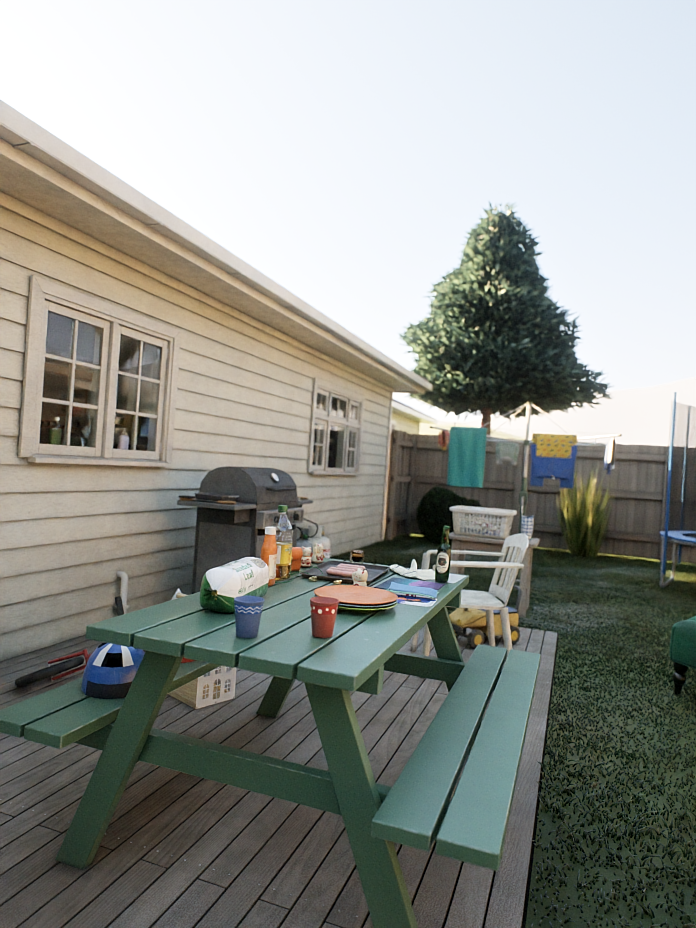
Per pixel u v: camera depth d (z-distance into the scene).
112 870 1.738
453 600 2.539
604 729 2.963
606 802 2.263
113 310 3.937
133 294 4.146
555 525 10.221
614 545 9.912
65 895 1.630
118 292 4.009
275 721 2.804
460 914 1.658
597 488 9.556
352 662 1.419
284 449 6.415
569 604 5.811
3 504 3.302
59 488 3.644
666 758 2.692
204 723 2.733
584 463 10.084
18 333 3.325
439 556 2.516
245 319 5.481
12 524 3.367
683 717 3.186
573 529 9.378
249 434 5.707
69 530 3.743
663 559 6.943
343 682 1.337
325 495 7.532
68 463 3.616
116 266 3.979
